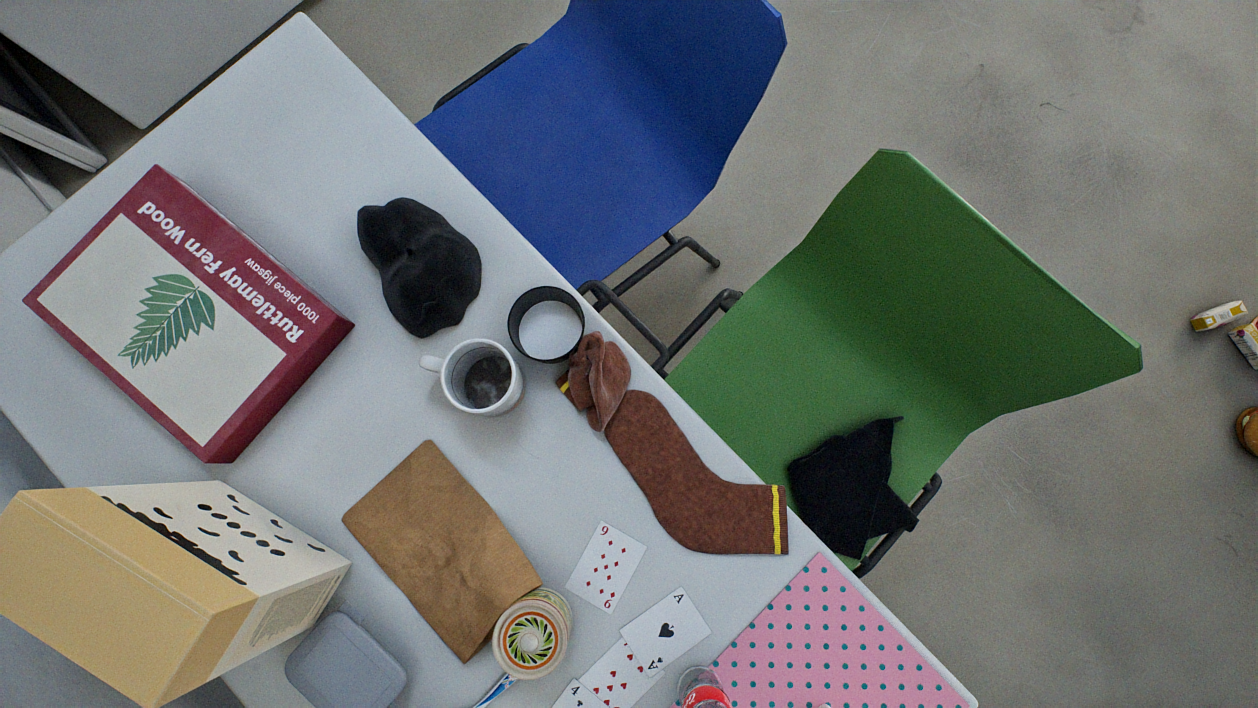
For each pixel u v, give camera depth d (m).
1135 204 1.649
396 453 0.816
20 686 0.627
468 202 0.867
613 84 1.184
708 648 0.783
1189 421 1.566
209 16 1.528
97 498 0.598
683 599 0.790
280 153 0.876
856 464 1.064
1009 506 1.534
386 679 0.739
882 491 1.069
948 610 1.498
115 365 0.777
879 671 0.777
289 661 0.742
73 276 0.793
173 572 0.551
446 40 1.711
